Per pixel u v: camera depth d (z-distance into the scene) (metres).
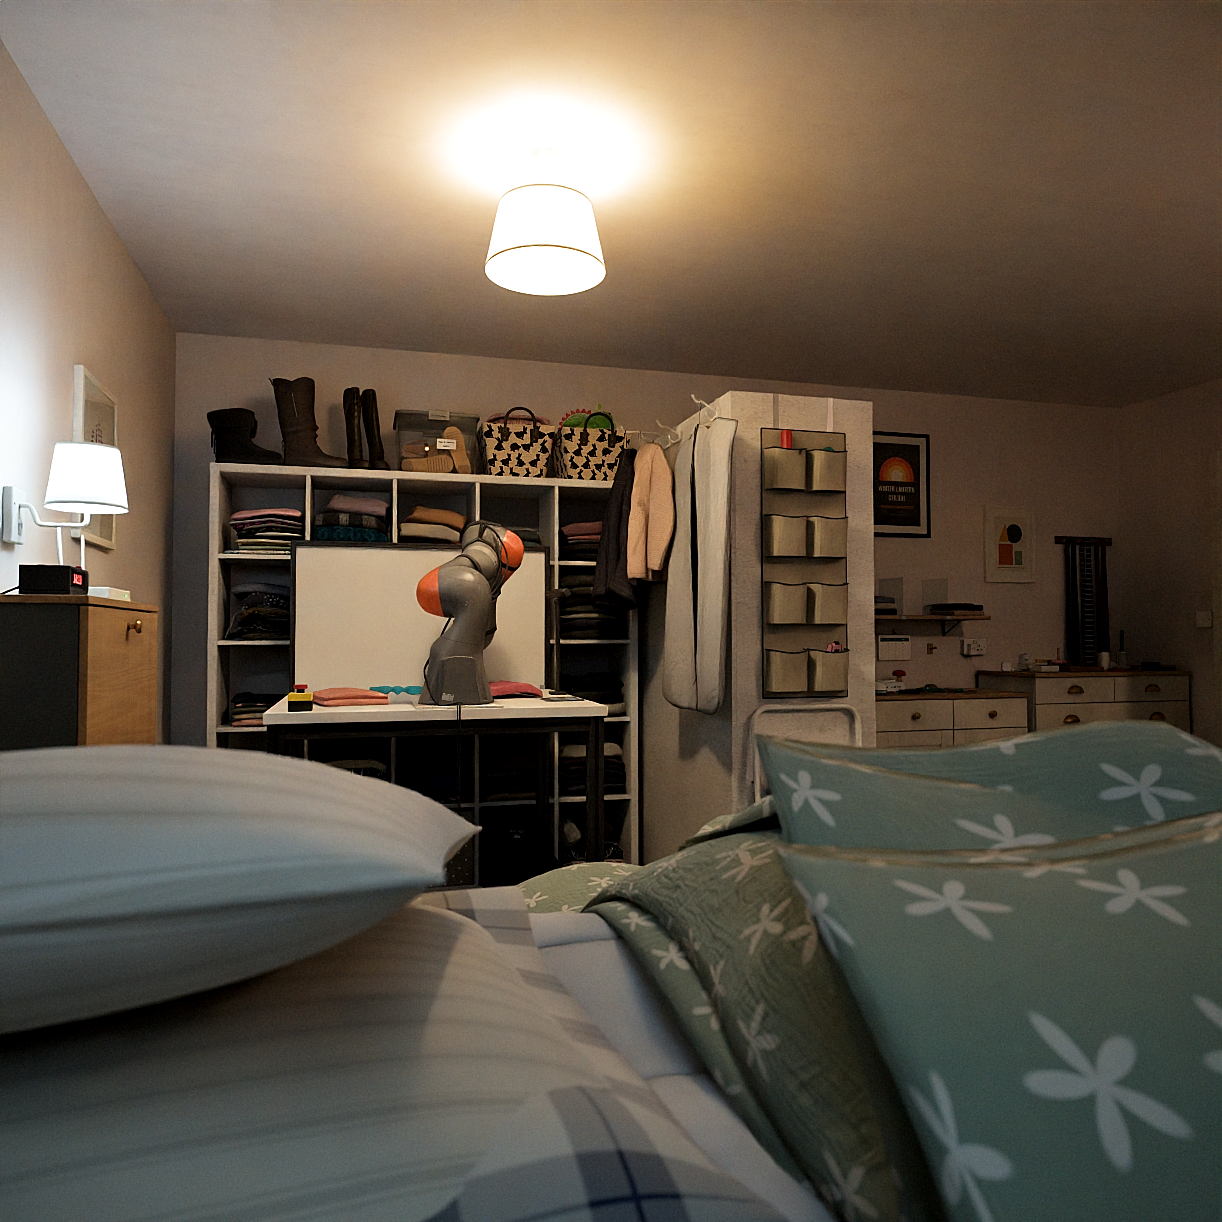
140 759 0.387
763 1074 0.500
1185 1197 0.320
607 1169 0.368
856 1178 0.420
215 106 2.327
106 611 2.003
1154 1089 0.351
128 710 2.201
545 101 2.308
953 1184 0.318
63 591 1.918
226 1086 0.384
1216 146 2.525
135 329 3.317
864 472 3.398
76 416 2.601
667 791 3.889
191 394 4.056
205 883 0.300
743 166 2.628
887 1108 0.393
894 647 4.964
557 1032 0.488
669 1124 0.438
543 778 3.779
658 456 3.584
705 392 4.723
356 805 0.369
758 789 3.181
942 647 5.061
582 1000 0.678
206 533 4.055
